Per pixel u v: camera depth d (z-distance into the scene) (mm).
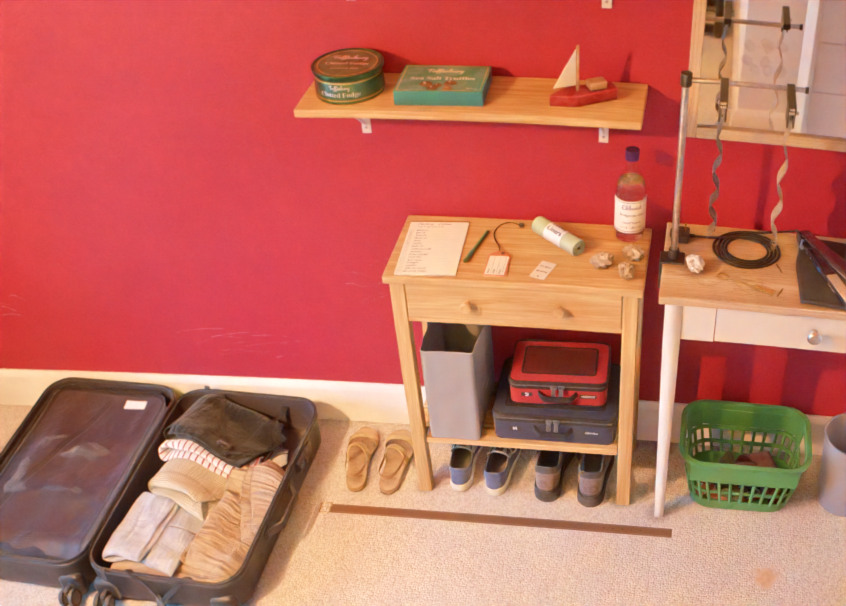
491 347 2943
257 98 2416
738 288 2473
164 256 2786
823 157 2490
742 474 2927
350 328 2973
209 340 3019
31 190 2616
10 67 2336
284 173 2581
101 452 2942
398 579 2859
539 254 2553
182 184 2606
